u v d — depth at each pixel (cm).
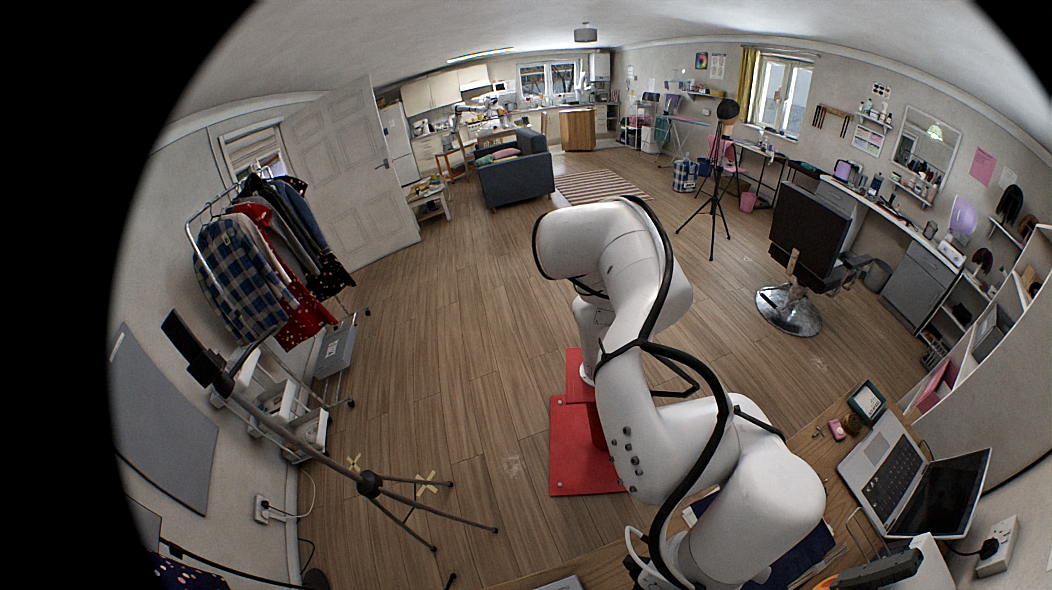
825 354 172.1
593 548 107.7
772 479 16.5
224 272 54.3
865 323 193.1
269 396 98.1
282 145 110.7
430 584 91.2
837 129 194.9
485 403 151.2
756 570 17.3
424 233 289.2
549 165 288.0
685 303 28.1
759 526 15.4
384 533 102.3
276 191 77.8
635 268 27.2
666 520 17.6
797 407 147.9
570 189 343.1
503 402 151.8
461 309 199.4
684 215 292.9
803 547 44.9
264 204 67.9
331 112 124.4
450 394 154.3
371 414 143.4
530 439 138.9
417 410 146.9
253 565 44.9
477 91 419.2
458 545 104.5
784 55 187.0
